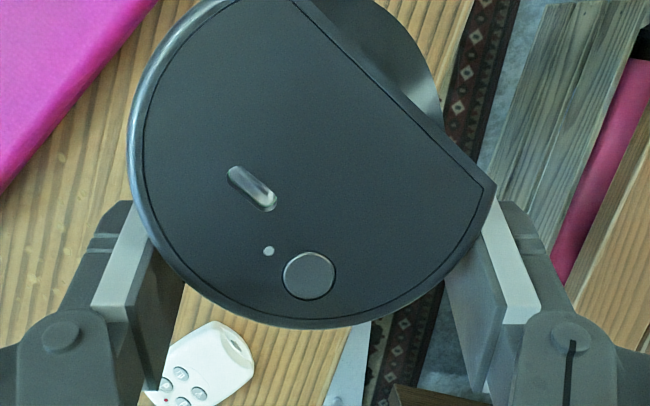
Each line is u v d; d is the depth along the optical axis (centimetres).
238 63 8.5
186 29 8.3
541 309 9.0
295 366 34.0
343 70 8.6
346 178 9.1
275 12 8.3
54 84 26.3
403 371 113.0
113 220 10.8
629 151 60.4
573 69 81.7
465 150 100.9
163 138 8.7
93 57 26.2
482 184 9.2
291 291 9.5
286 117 8.7
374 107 8.8
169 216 9.1
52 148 29.6
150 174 8.9
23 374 7.5
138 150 8.7
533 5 95.0
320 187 9.1
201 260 9.3
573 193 75.9
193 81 8.5
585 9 82.3
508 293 8.7
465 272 10.3
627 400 7.7
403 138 8.9
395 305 9.7
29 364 7.6
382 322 109.6
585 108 76.4
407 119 8.8
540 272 9.6
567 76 82.9
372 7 12.4
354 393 112.3
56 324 8.0
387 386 113.7
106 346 7.8
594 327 8.1
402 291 9.7
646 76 79.8
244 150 8.8
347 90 8.7
